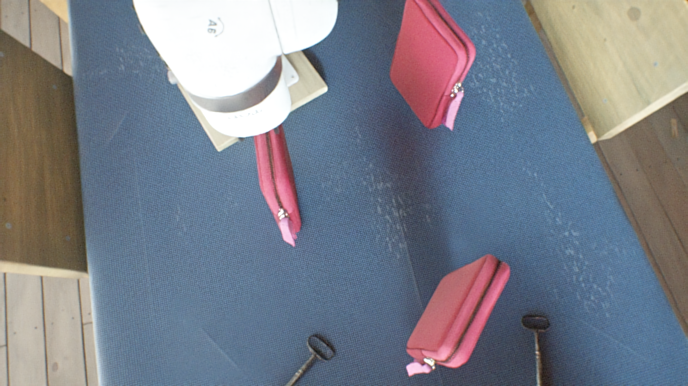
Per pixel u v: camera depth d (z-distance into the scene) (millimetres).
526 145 624
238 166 610
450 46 469
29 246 575
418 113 618
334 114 638
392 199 597
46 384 1223
